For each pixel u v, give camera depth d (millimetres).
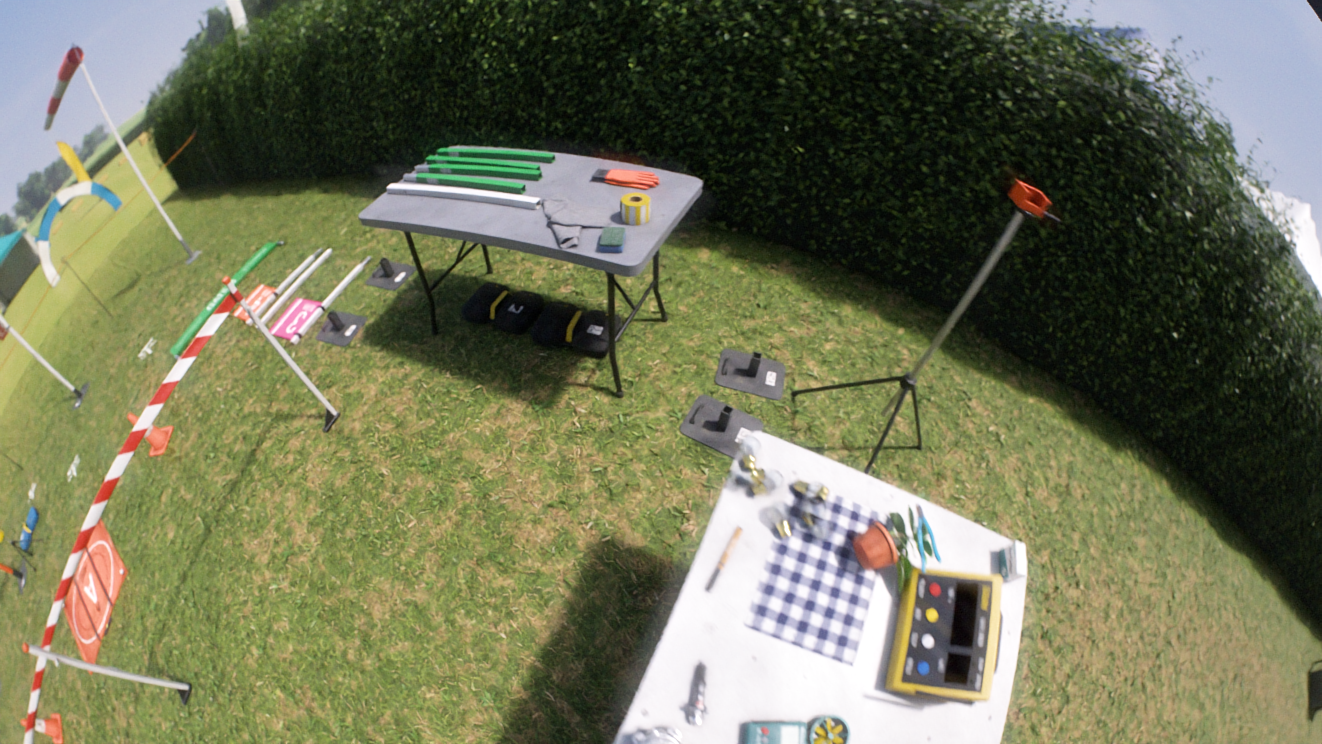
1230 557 1505
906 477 1727
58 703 956
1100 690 1282
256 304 2232
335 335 2065
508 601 1510
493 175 1440
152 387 1978
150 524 1550
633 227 1270
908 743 673
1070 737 1210
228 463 1723
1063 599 1489
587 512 1660
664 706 717
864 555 783
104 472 1677
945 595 724
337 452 1755
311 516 1620
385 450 1761
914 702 707
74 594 1288
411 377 1931
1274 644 1095
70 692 1023
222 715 1210
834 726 696
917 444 1818
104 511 1557
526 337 2029
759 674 741
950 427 1866
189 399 1913
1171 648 1307
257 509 1623
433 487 1692
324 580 1506
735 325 2077
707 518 1658
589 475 1725
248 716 1228
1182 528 1615
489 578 1543
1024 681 1347
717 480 1725
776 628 776
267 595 1459
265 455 1745
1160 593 1455
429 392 1892
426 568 1539
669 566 1578
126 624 1295
